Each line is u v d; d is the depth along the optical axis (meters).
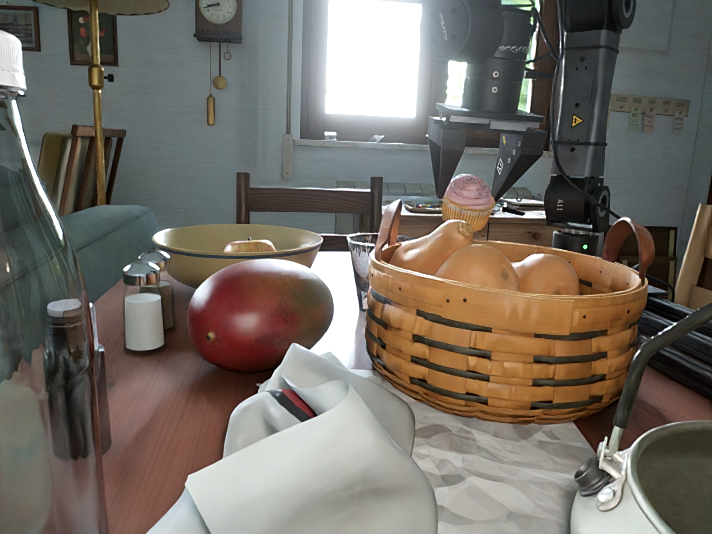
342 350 0.532
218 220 2.458
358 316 0.642
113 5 1.576
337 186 2.406
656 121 2.674
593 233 0.766
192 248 0.782
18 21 2.140
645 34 2.563
